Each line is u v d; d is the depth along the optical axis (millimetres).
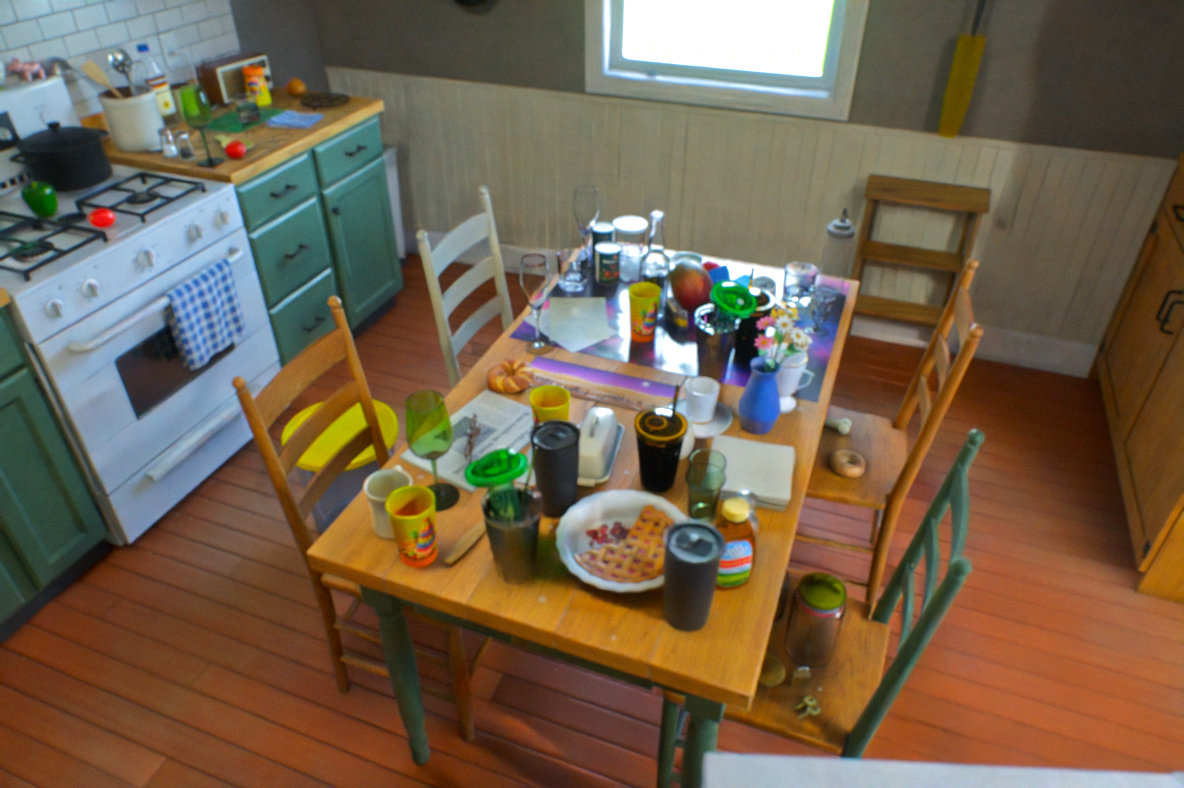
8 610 2140
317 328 3099
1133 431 2620
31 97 2470
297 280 2933
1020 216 3023
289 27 3498
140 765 1943
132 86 2706
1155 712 2050
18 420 2063
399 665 1699
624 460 1665
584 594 1384
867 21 2857
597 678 2133
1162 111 2689
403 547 1406
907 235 3213
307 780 1913
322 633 2250
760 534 1496
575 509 1487
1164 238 2718
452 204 3916
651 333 2015
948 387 1785
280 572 2428
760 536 1492
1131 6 2569
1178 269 2528
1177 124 2693
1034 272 3113
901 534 2548
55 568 2246
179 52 2965
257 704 2074
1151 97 2679
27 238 2244
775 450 1642
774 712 1550
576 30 3244
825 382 1886
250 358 2764
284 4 3443
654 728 2018
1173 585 2298
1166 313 2432
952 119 2826
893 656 2185
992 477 2762
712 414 1748
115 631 2257
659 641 1307
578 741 1990
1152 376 2542
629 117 3361
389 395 3151
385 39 3569
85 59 2676
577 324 2093
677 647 1297
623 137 3418
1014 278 3152
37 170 2372
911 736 1999
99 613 2308
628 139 3414
